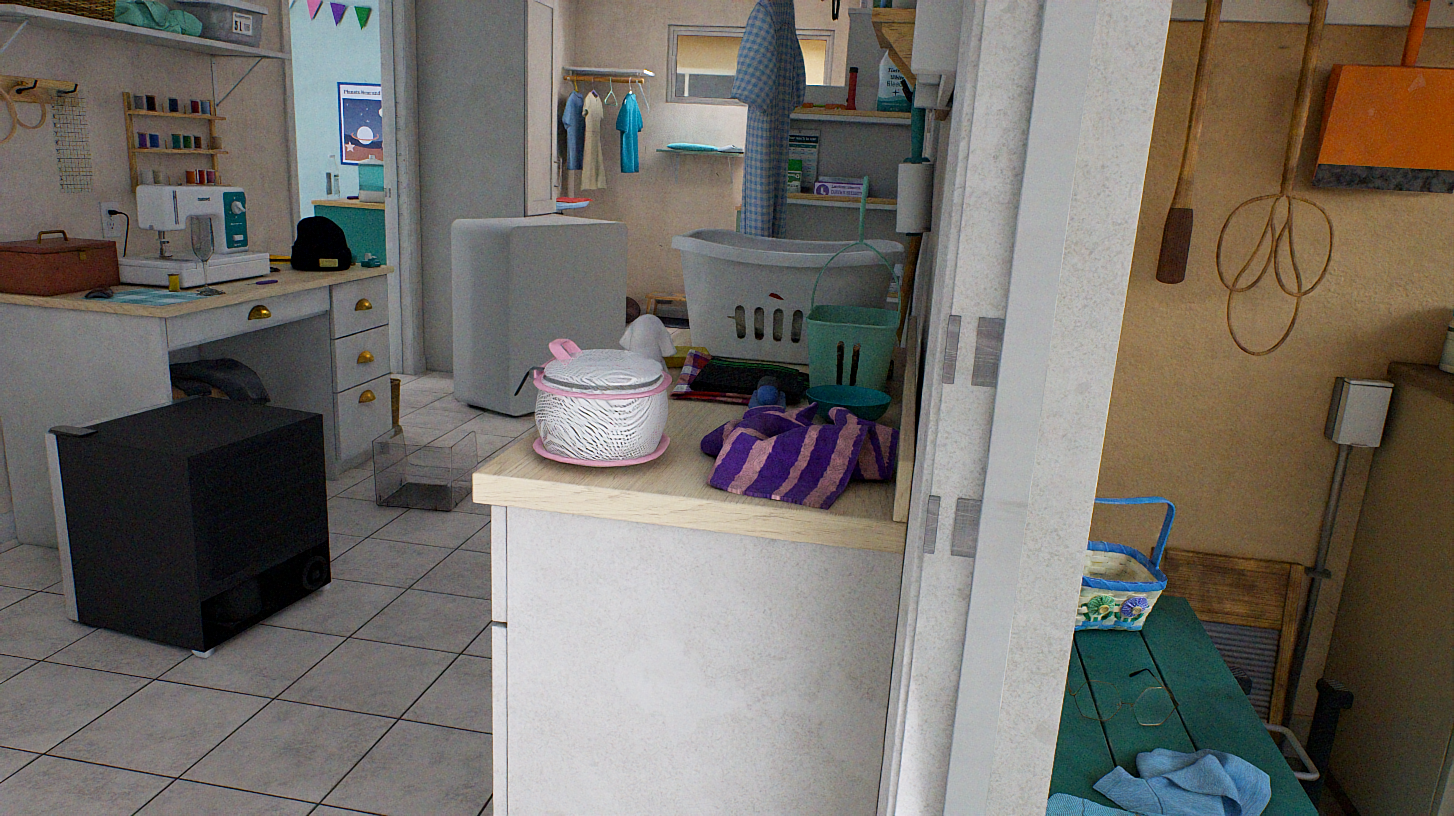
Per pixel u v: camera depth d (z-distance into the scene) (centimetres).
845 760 99.7
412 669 234.7
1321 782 183.9
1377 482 197.7
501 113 498.8
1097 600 162.6
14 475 286.2
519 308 443.0
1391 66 178.0
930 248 183.2
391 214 508.6
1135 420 208.1
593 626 101.4
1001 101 69.3
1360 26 183.5
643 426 102.8
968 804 81.6
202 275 299.7
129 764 194.1
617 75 721.6
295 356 350.1
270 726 209.0
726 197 728.0
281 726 209.3
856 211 336.6
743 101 183.0
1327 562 207.7
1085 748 133.8
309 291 329.8
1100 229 70.1
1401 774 178.3
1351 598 203.7
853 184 321.8
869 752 98.9
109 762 194.4
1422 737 172.8
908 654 81.1
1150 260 200.1
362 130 735.8
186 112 348.3
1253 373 201.5
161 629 236.2
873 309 148.3
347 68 727.6
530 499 98.4
